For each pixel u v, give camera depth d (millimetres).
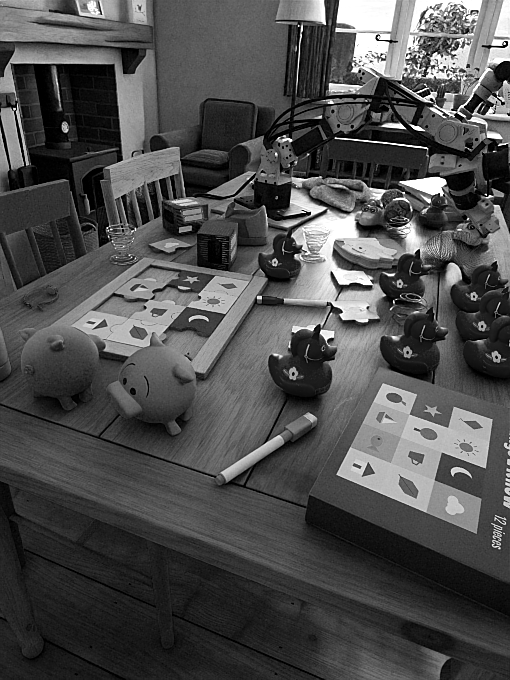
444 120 965
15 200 913
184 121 3905
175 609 1095
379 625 390
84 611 1079
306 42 3247
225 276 898
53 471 483
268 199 1265
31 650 973
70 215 1043
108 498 457
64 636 1030
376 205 1242
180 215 1092
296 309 822
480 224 1048
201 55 3606
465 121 983
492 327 650
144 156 1283
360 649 1040
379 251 1023
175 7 3507
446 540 388
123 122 2997
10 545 810
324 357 588
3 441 515
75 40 2264
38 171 2596
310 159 3292
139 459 503
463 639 362
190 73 3700
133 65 2867
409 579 401
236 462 490
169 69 3743
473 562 371
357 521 408
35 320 743
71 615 1070
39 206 966
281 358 612
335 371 665
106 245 1039
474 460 469
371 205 1234
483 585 371
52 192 984
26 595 898
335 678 988
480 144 937
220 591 1137
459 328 749
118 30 2533
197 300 820
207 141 3518
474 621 373
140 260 944
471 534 394
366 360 693
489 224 1047
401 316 763
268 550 418
